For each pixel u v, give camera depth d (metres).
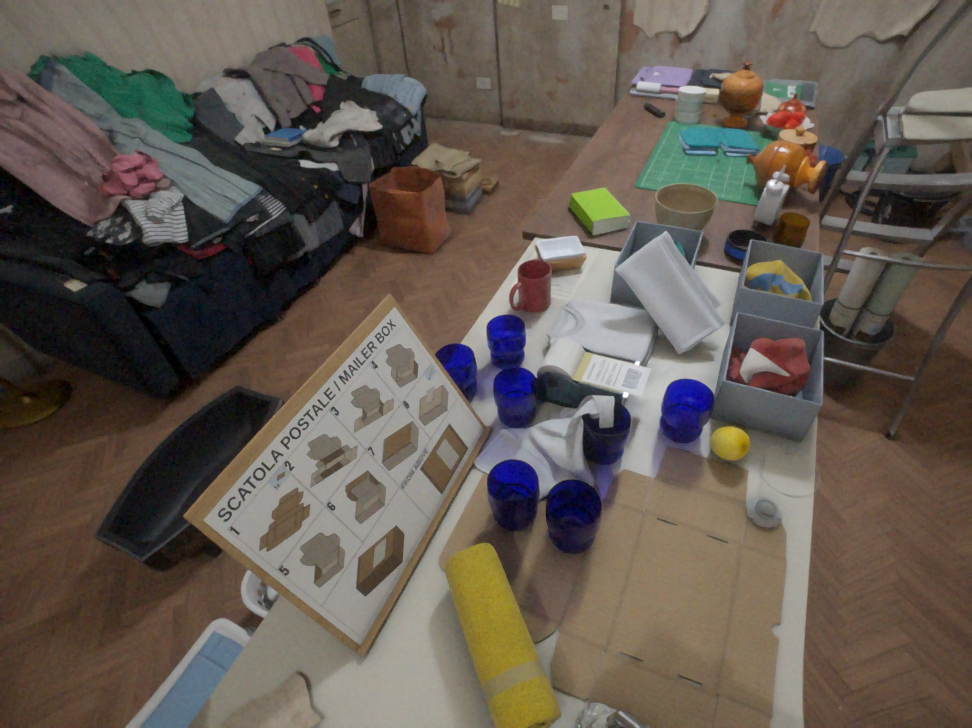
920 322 2.198
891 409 1.883
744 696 0.656
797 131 1.679
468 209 3.093
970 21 2.745
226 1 2.754
